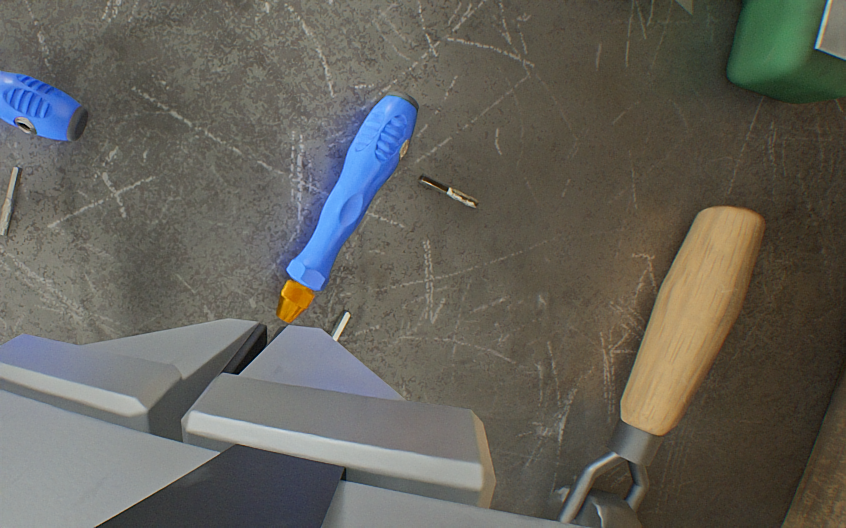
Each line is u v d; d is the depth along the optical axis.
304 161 0.172
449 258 0.180
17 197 0.172
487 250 0.180
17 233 0.175
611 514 0.174
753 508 0.213
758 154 0.173
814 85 0.145
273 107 0.168
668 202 0.177
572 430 0.198
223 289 0.181
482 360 0.189
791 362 0.195
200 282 0.180
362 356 0.187
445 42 0.164
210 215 0.175
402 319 0.185
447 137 0.171
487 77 0.166
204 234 0.176
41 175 0.171
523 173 0.174
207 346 0.074
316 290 0.166
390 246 0.179
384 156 0.153
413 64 0.165
